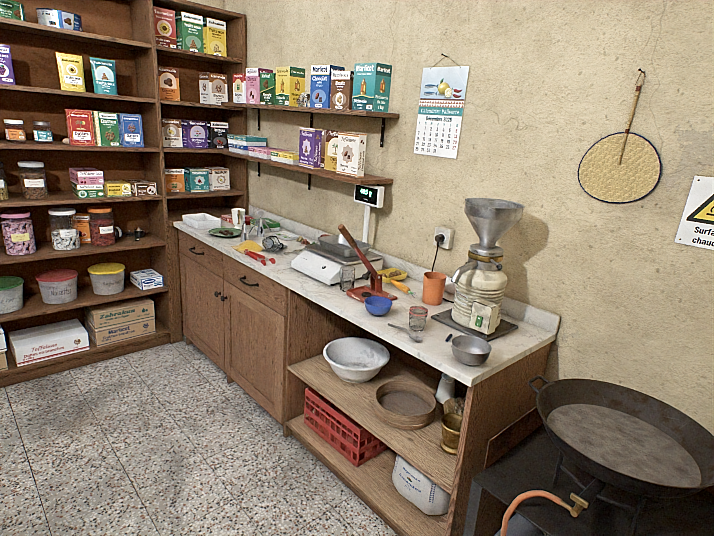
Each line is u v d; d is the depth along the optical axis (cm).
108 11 271.2
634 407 145.2
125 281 314.3
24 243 253.4
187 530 183.2
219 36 296.3
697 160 135.2
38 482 201.8
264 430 241.8
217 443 230.2
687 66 133.8
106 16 271.2
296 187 284.8
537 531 164.3
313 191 272.6
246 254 237.7
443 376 202.2
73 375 278.4
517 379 163.2
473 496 138.0
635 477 109.7
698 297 140.1
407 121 211.5
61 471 208.0
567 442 129.7
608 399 148.5
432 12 193.0
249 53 299.9
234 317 257.3
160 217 298.5
